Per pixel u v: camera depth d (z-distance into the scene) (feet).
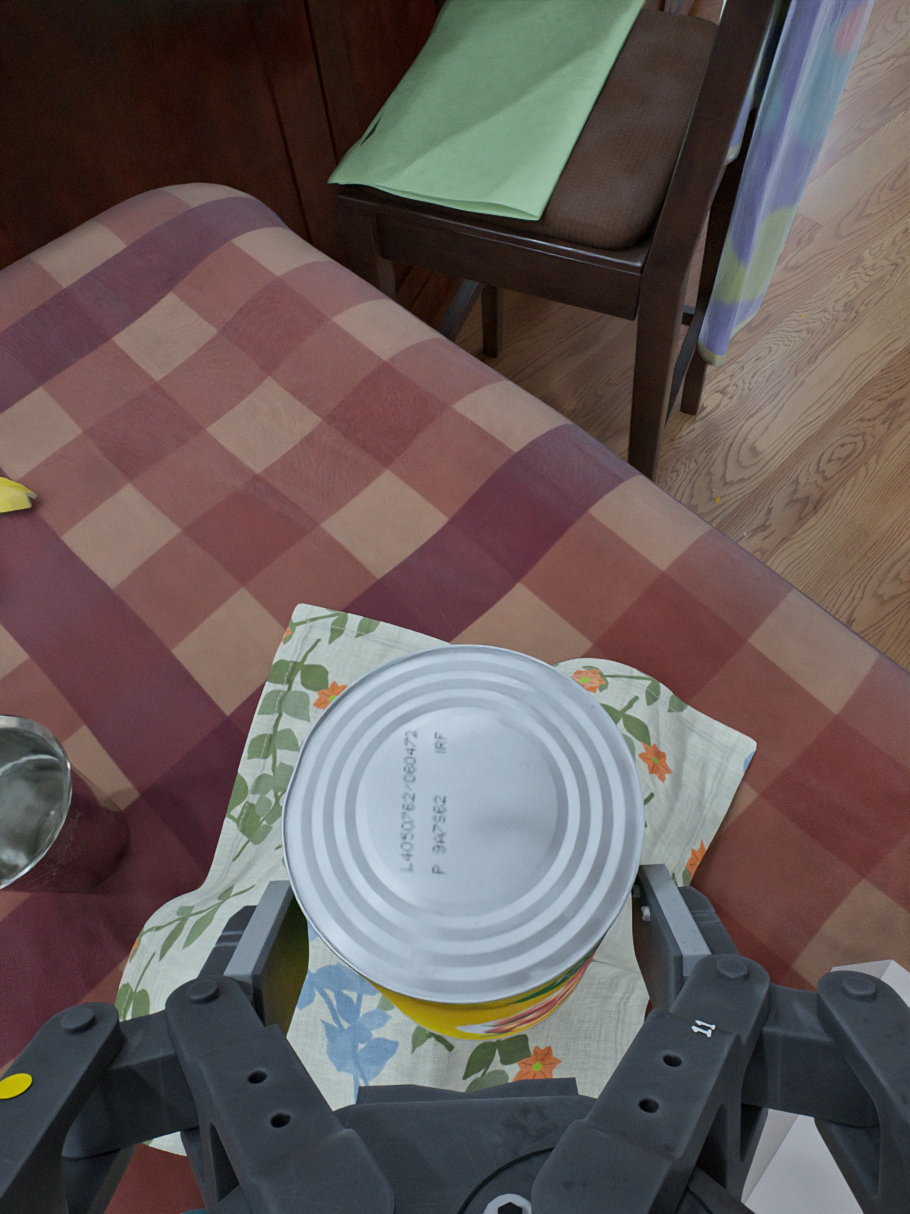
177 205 1.896
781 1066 0.412
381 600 1.434
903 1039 0.376
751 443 4.571
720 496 4.416
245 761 1.306
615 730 0.576
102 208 2.950
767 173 2.250
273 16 2.871
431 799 0.554
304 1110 0.330
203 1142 0.375
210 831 1.261
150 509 1.551
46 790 1.233
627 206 2.491
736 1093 0.368
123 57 2.656
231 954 0.503
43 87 2.557
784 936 1.150
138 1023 0.440
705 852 1.208
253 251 1.786
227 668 1.389
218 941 0.518
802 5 1.905
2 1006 1.157
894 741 1.232
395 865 0.531
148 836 1.262
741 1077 0.376
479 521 1.474
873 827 1.188
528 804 0.549
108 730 1.347
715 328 2.760
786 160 2.333
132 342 1.754
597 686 1.224
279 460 1.588
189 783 1.298
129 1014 1.086
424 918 0.512
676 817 1.137
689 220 2.287
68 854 1.068
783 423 4.626
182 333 1.752
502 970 0.494
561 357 4.939
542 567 1.420
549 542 1.431
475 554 1.454
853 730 1.242
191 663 1.396
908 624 4.012
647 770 1.132
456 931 0.507
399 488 1.530
